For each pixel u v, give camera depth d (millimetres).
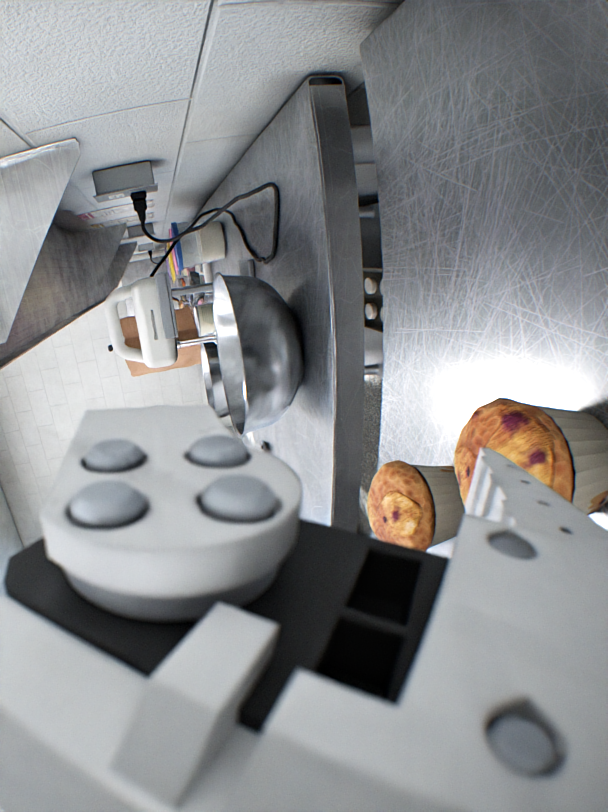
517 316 195
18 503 5222
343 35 259
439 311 272
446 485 270
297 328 575
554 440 140
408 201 270
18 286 579
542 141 136
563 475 139
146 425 51
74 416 4670
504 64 135
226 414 1195
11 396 4585
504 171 169
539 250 165
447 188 222
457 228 226
